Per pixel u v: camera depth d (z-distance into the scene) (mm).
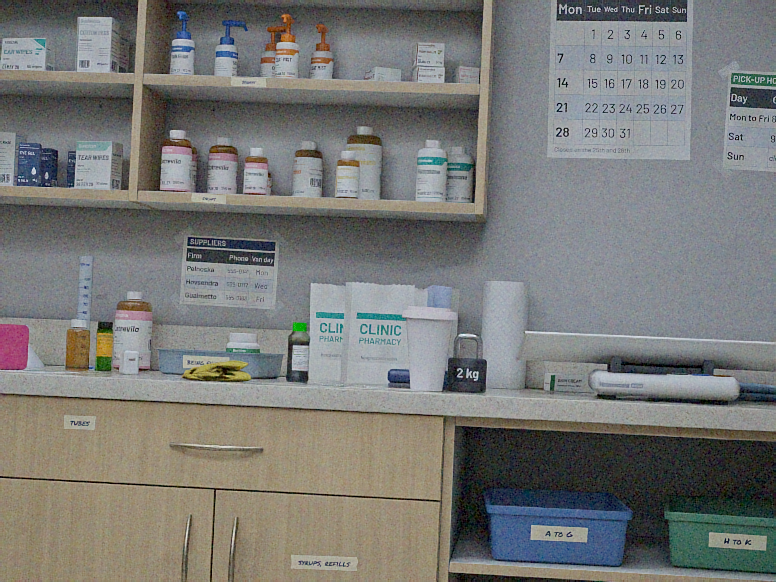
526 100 3372
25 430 2823
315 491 2773
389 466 2763
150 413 2804
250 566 2779
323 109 3402
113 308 3435
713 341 2883
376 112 3391
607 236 3347
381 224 3390
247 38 3422
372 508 2764
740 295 3318
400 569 2756
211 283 3417
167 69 3431
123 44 3365
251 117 3415
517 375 3226
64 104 3452
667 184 3339
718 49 3340
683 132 3335
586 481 3313
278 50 3253
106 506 2805
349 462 2770
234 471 2787
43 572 2811
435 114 3380
